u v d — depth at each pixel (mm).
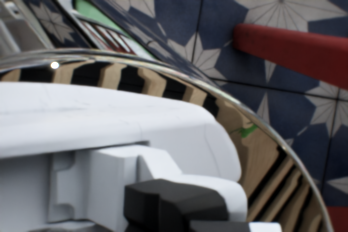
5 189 138
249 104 1539
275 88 1559
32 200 140
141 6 1432
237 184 151
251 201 153
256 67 1537
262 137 149
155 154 144
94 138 140
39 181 139
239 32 1494
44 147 137
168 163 145
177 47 1468
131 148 142
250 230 143
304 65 1350
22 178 138
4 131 135
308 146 1601
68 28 152
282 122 1572
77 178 141
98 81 137
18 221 140
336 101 1618
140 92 140
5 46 140
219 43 1501
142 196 145
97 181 142
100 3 190
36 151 137
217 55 1501
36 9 164
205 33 1487
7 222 139
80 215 143
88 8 176
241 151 149
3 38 145
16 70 132
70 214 142
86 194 142
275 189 153
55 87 135
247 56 1527
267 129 149
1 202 138
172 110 142
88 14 169
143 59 141
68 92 136
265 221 155
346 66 1271
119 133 141
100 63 136
